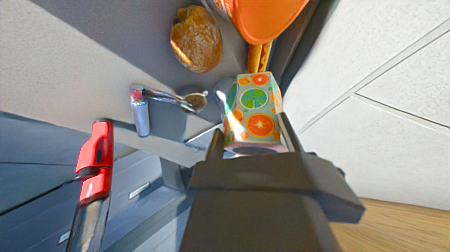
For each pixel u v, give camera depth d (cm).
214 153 13.4
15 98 21.2
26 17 16.8
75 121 26.2
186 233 8.0
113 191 146.1
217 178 9.1
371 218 31.4
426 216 27.9
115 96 25.4
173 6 19.9
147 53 22.4
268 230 6.3
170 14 20.3
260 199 7.2
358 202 6.5
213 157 13.0
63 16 17.3
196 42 19.5
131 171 154.8
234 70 34.8
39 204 152.8
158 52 22.9
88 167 20.4
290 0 15.8
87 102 24.4
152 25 20.2
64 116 24.9
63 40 18.4
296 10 17.1
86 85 22.5
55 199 152.6
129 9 18.4
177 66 26.2
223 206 7.9
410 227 26.8
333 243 5.6
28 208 152.6
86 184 19.9
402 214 29.7
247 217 7.0
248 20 14.6
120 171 156.6
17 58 18.6
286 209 6.5
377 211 32.6
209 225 7.6
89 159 20.8
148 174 149.5
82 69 20.9
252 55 30.2
